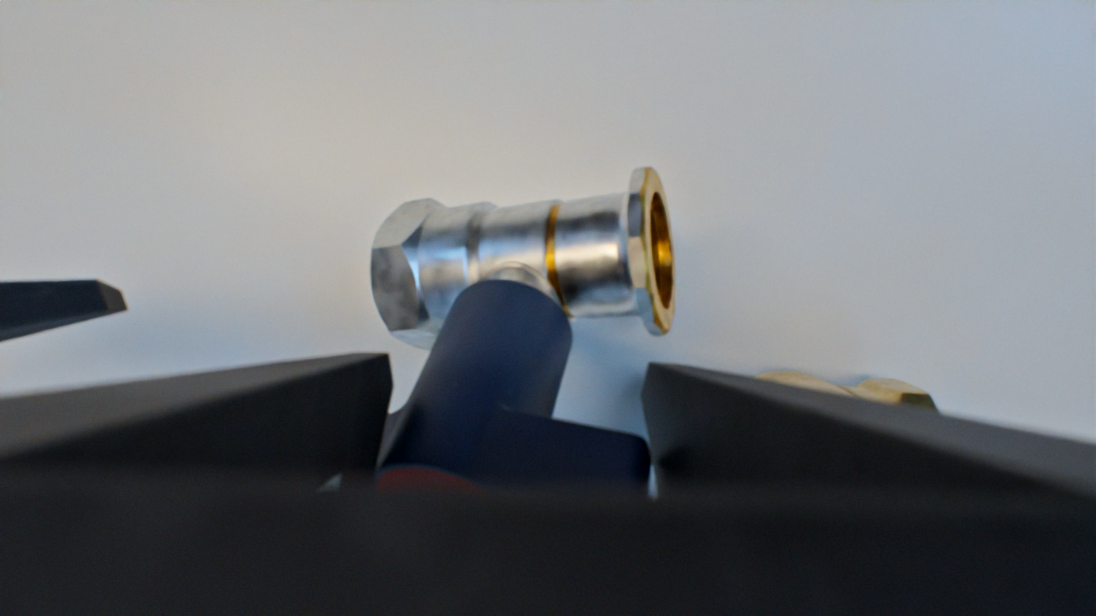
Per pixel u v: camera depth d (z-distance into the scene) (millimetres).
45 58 222
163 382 58
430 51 213
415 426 114
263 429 59
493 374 122
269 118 220
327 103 218
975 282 213
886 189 210
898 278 214
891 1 202
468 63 213
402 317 165
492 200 219
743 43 206
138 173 226
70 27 220
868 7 202
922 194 210
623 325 223
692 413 93
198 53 218
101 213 229
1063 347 214
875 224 212
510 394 120
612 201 150
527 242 152
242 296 230
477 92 214
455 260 157
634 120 212
